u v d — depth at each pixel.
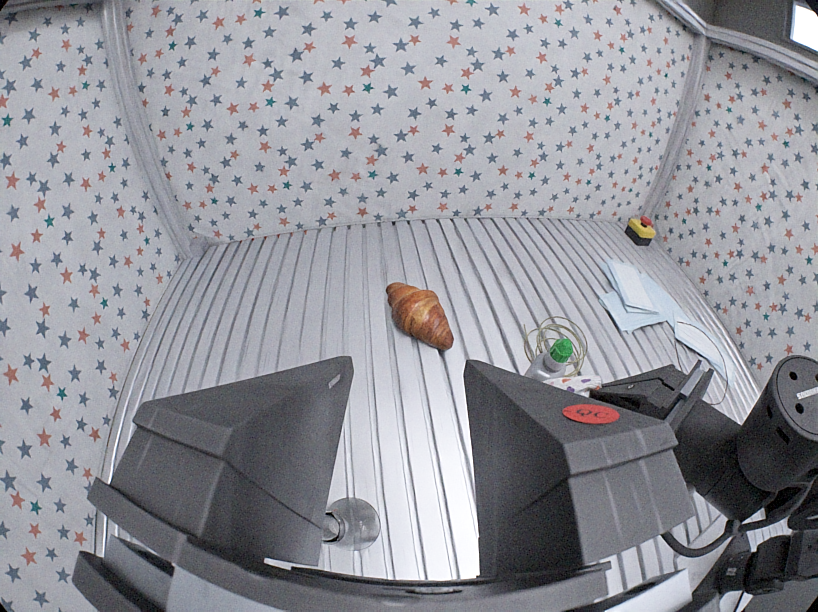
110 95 0.231
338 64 0.380
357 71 0.397
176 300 0.493
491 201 0.651
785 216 0.202
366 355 0.425
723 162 0.349
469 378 0.114
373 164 0.550
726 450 0.087
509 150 0.550
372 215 0.646
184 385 0.369
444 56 0.388
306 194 0.578
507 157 0.564
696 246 0.518
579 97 0.443
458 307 0.481
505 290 0.510
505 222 0.691
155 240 0.475
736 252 0.378
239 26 0.273
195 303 0.487
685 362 0.382
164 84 0.302
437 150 0.542
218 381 0.384
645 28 0.267
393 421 0.350
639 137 0.503
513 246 0.604
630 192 0.641
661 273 0.573
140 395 0.339
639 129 0.485
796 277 0.195
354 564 0.228
